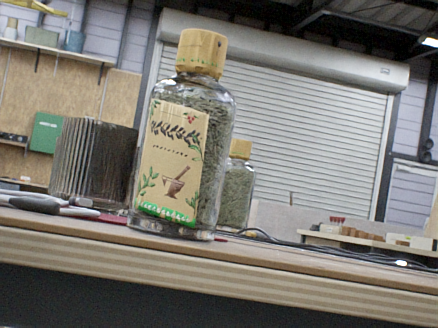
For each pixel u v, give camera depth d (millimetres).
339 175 9809
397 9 9208
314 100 9760
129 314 444
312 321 469
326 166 9777
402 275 553
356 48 10062
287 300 424
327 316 471
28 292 431
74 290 437
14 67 8970
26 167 8966
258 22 9767
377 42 10024
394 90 9888
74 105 9113
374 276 444
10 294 429
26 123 8981
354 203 9857
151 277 407
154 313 447
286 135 9664
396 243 3053
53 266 396
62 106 9081
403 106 10189
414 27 9659
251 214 5353
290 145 9675
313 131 9760
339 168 9816
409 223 10129
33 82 9014
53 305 434
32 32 8730
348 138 9866
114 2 9367
